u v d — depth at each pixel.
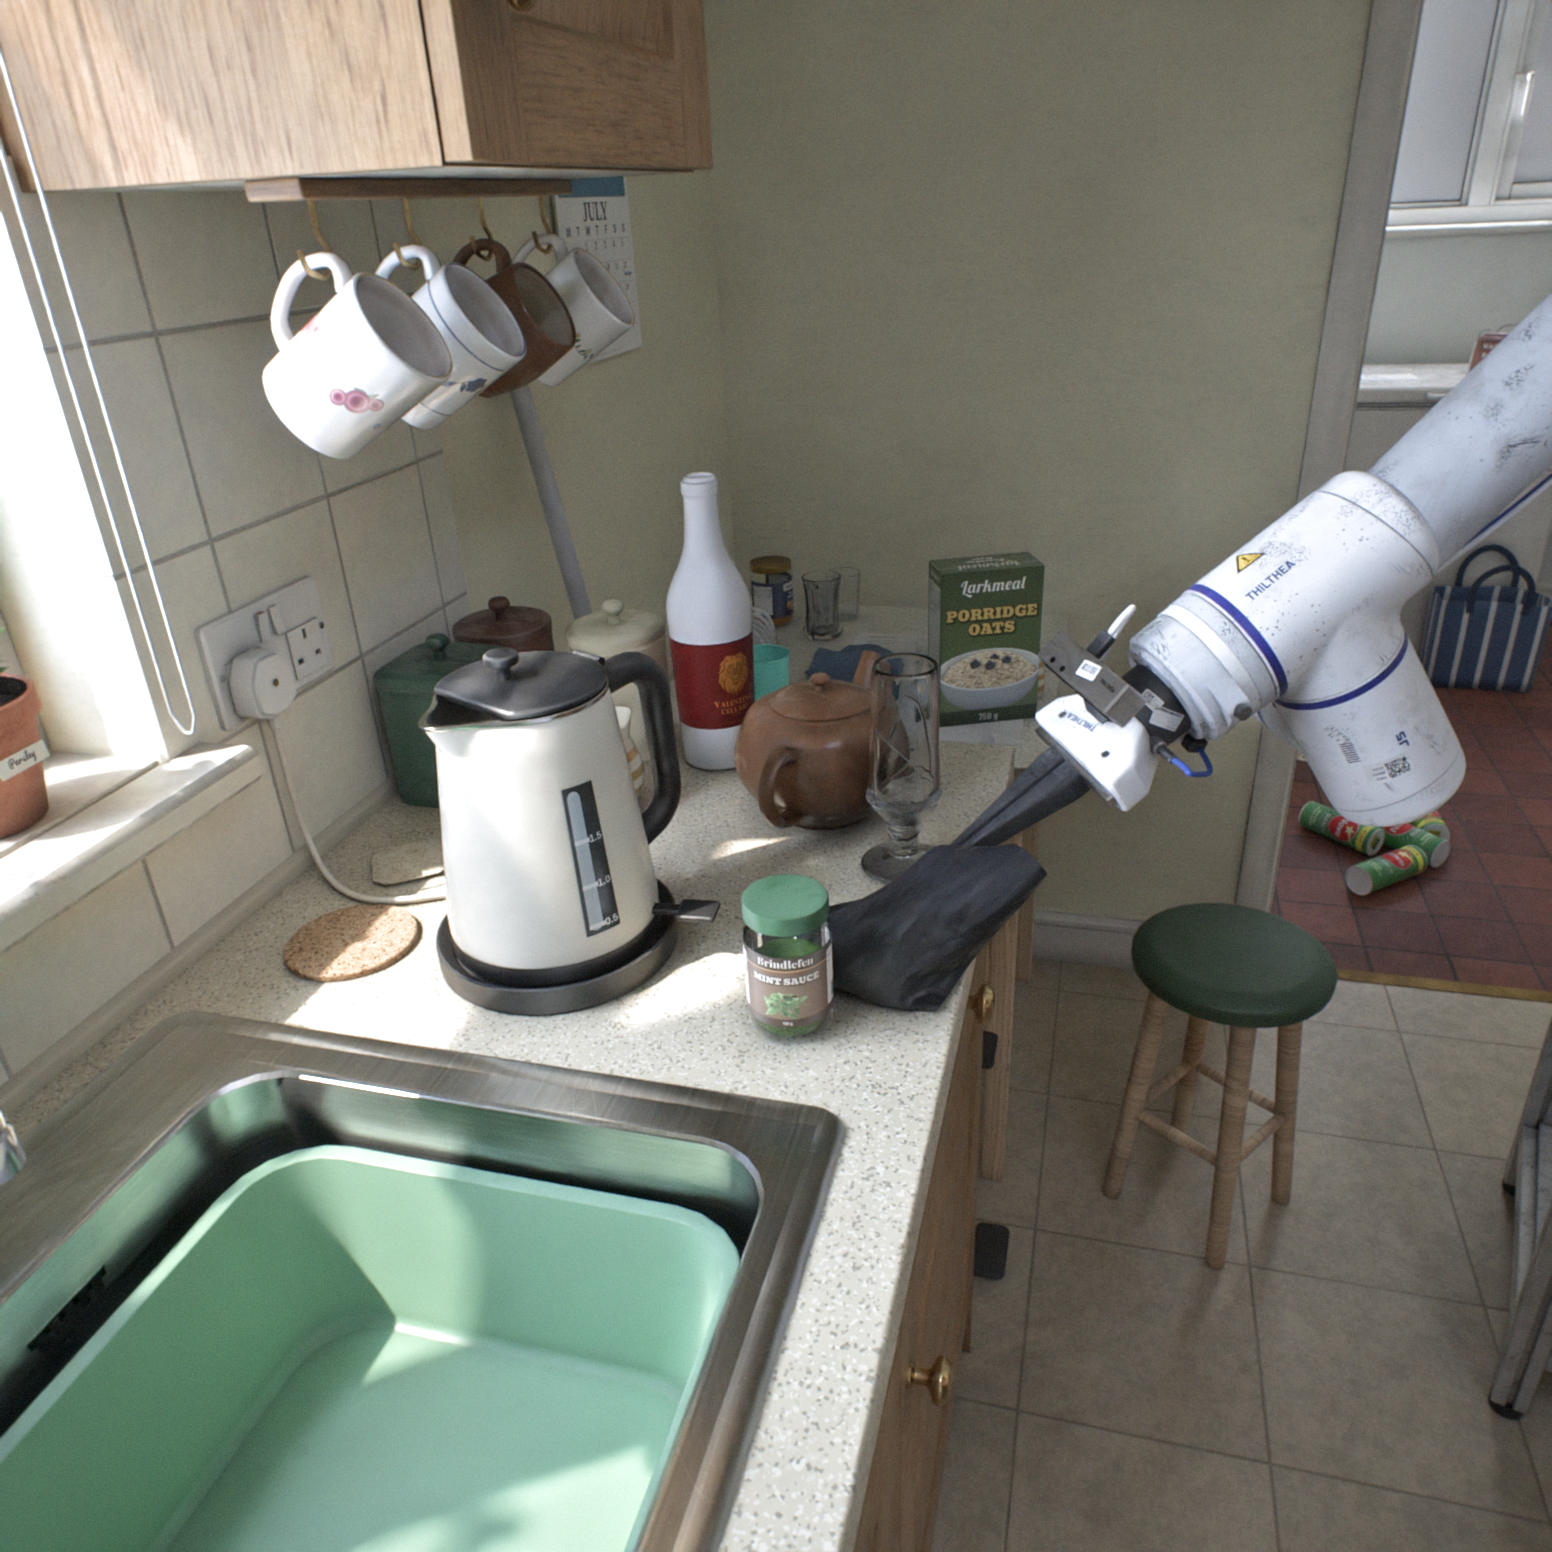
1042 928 2.356
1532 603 3.367
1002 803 0.849
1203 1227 1.760
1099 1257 1.720
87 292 0.774
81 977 0.813
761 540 2.165
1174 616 0.813
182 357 0.857
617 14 0.817
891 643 1.932
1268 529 0.820
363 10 0.623
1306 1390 1.516
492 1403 0.747
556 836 0.783
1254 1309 1.628
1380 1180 1.826
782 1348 0.573
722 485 2.092
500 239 1.291
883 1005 0.801
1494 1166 1.841
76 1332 0.664
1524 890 2.537
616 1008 0.823
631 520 1.706
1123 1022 2.199
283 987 0.864
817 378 2.008
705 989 0.838
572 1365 0.767
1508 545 3.507
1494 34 3.535
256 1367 0.752
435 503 1.193
